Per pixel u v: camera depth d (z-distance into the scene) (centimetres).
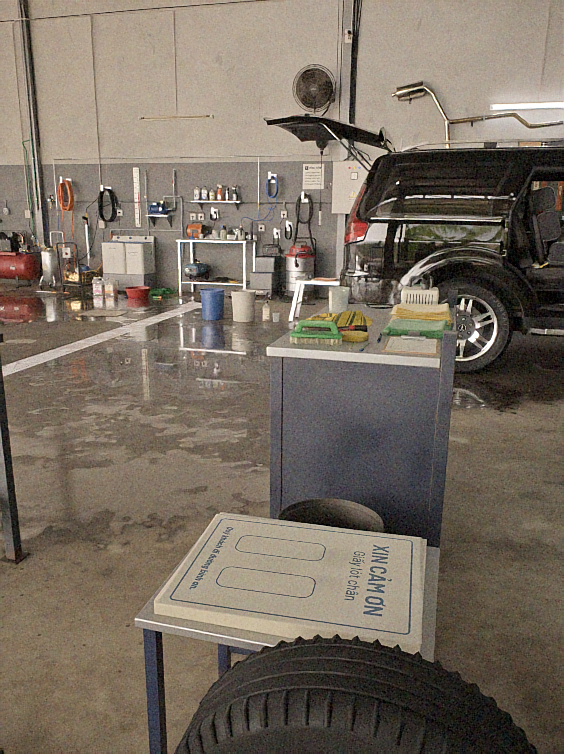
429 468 187.0
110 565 228.0
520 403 430.8
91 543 243.0
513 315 496.5
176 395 441.2
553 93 817.0
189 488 292.4
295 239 936.2
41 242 1065.7
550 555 237.8
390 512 193.9
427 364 178.9
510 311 485.9
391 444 188.4
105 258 999.0
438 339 202.5
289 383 192.4
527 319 483.0
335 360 186.1
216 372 506.1
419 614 116.4
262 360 549.2
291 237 957.3
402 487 190.8
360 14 851.7
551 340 651.6
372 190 504.9
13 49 1004.0
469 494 289.2
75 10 961.1
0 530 252.1
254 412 405.3
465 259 481.3
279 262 961.7
